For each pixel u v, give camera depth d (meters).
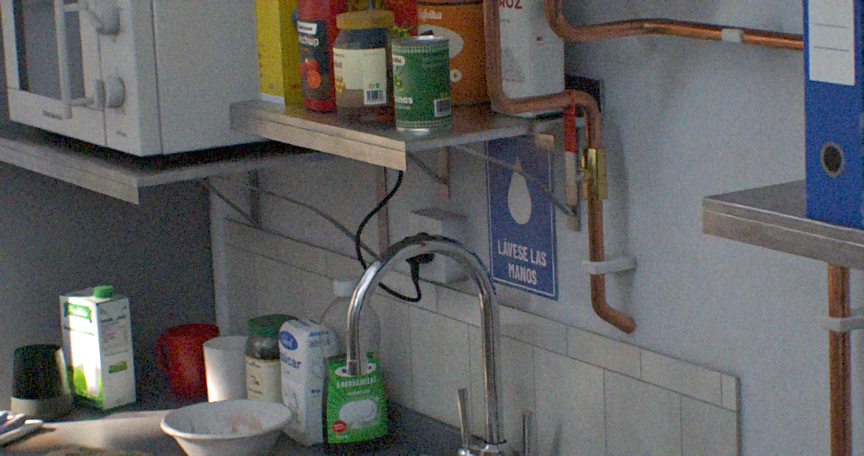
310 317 3.509
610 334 2.871
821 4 2.010
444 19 2.861
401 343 3.291
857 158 2.001
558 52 2.789
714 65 2.626
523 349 3.027
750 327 2.638
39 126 3.337
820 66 2.023
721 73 2.618
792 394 2.593
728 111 2.617
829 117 2.023
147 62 3.046
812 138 2.045
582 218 2.886
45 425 3.490
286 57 2.990
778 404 2.616
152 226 3.716
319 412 3.316
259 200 3.611
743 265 2.633
